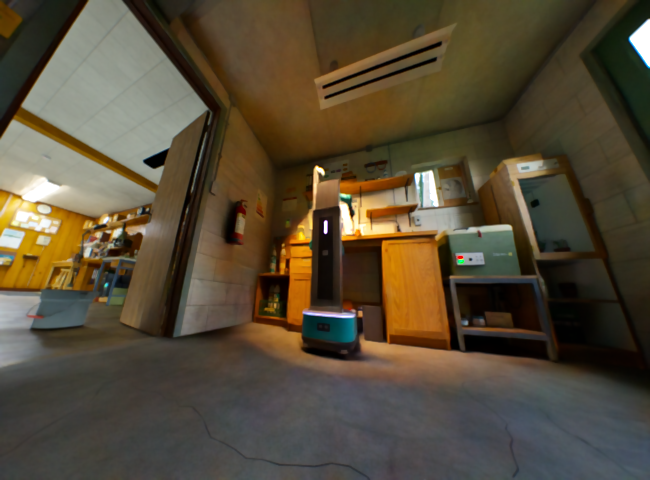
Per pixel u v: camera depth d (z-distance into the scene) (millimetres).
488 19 1253
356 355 1083
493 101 1777
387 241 1571
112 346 944
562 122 1347
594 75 1135
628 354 1008
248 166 2179
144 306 1369
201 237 1480
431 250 1425
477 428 471
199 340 1197
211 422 452
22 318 1421
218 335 1375
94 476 297
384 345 1349
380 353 1141
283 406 543
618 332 1060
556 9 1176
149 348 962
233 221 1750
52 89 1844
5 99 618
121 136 2433
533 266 1257
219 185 1699
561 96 1344
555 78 1378
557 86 1367
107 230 5018
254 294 2215
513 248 1273
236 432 426
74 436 372
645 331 967
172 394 559
